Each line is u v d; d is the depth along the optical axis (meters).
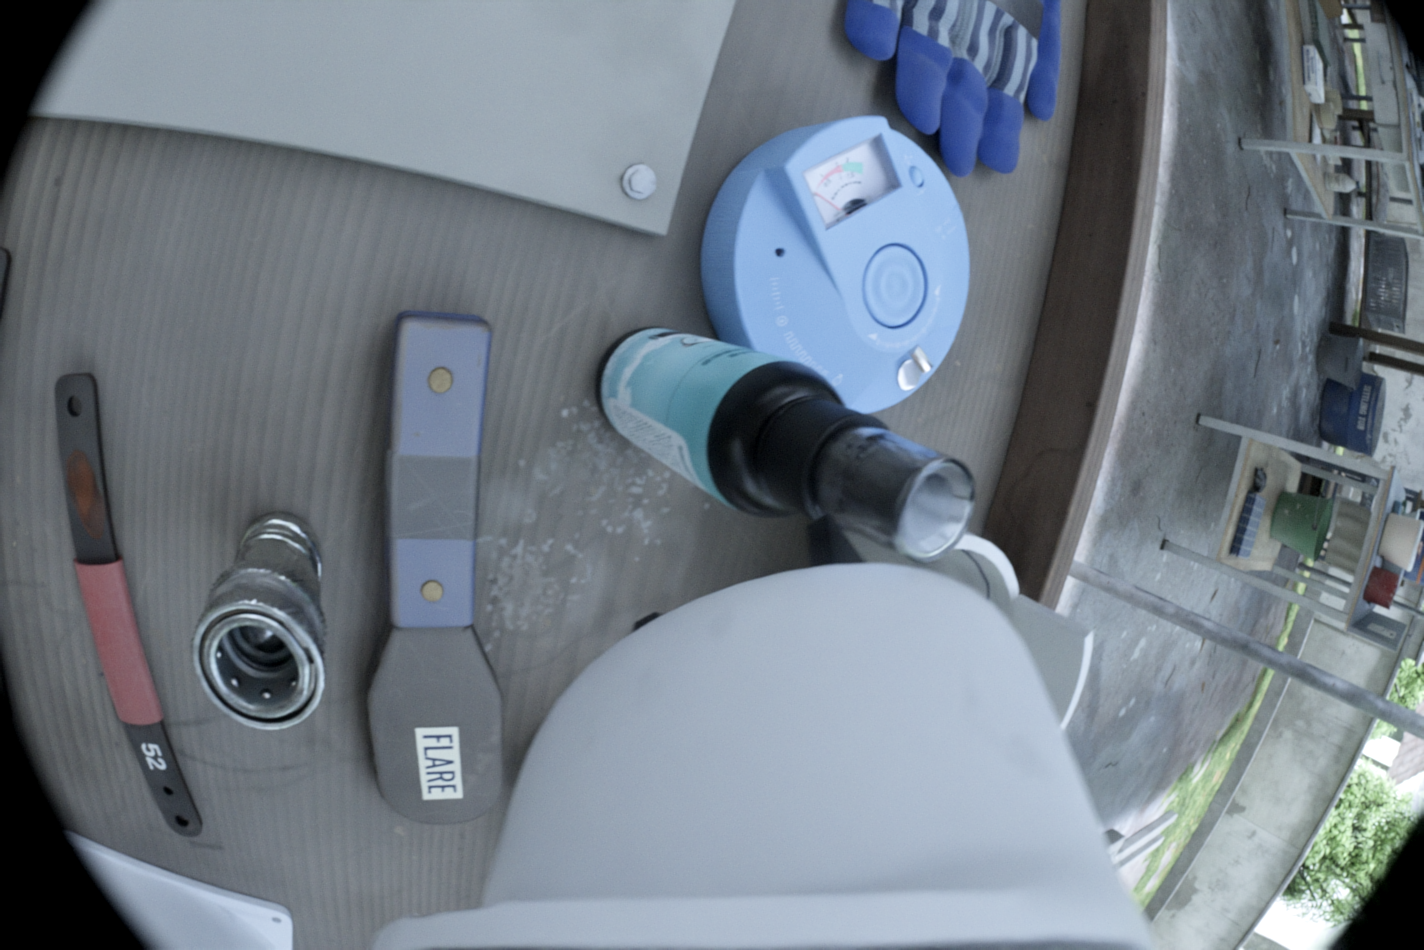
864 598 0.073
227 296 0.176
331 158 0.183
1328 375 2.761
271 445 0.194
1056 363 0.333
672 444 0.187
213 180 0.164
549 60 0.201
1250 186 2.020
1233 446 2.272
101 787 0.166
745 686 0.065
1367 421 2.686
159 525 0.176
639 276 0.243
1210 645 2.683
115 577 0.161
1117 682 2.173
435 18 0.179
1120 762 2.451
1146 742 2.559
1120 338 0.307
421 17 0.177
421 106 0.186
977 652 0.066
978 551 0.200
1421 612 2.472
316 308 0.192
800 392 0.165
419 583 0.206
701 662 0.070
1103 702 2.157
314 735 0.217
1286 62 1.691
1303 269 2.486
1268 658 1.051
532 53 0.198
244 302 0.179
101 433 0.159
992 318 0.329
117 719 0.171
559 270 0.229
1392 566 1.577
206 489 0.184
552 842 0.058
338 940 0.233
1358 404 2.741
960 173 0.283
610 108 0.215
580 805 0.060
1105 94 0.313
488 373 0.225
